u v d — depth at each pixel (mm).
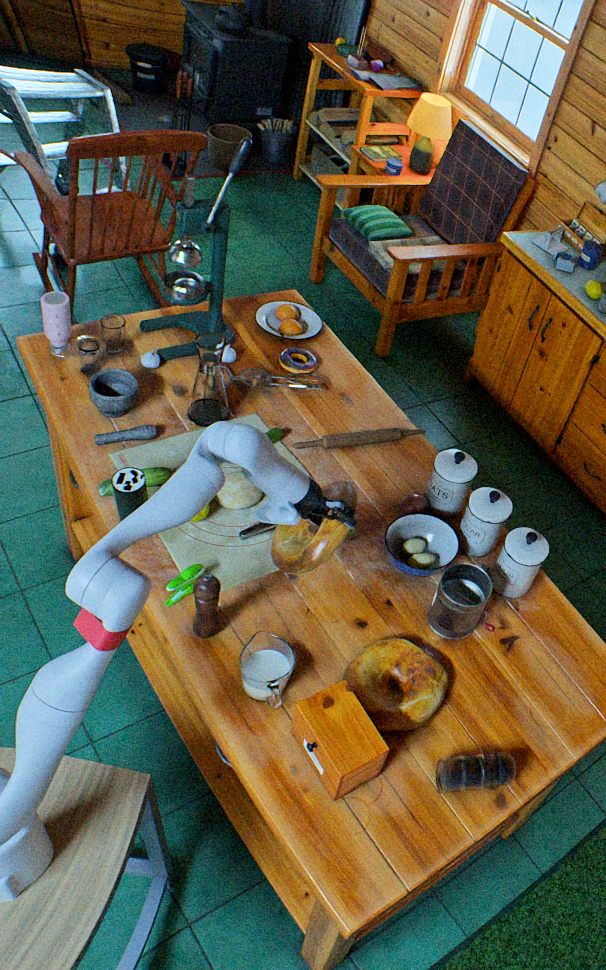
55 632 2213
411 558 1822
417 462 2112
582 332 3197
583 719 1728
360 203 4498
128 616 1012
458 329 4240
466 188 3865
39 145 3037
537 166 3826
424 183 4049
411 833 1409
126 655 2271
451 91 4219
